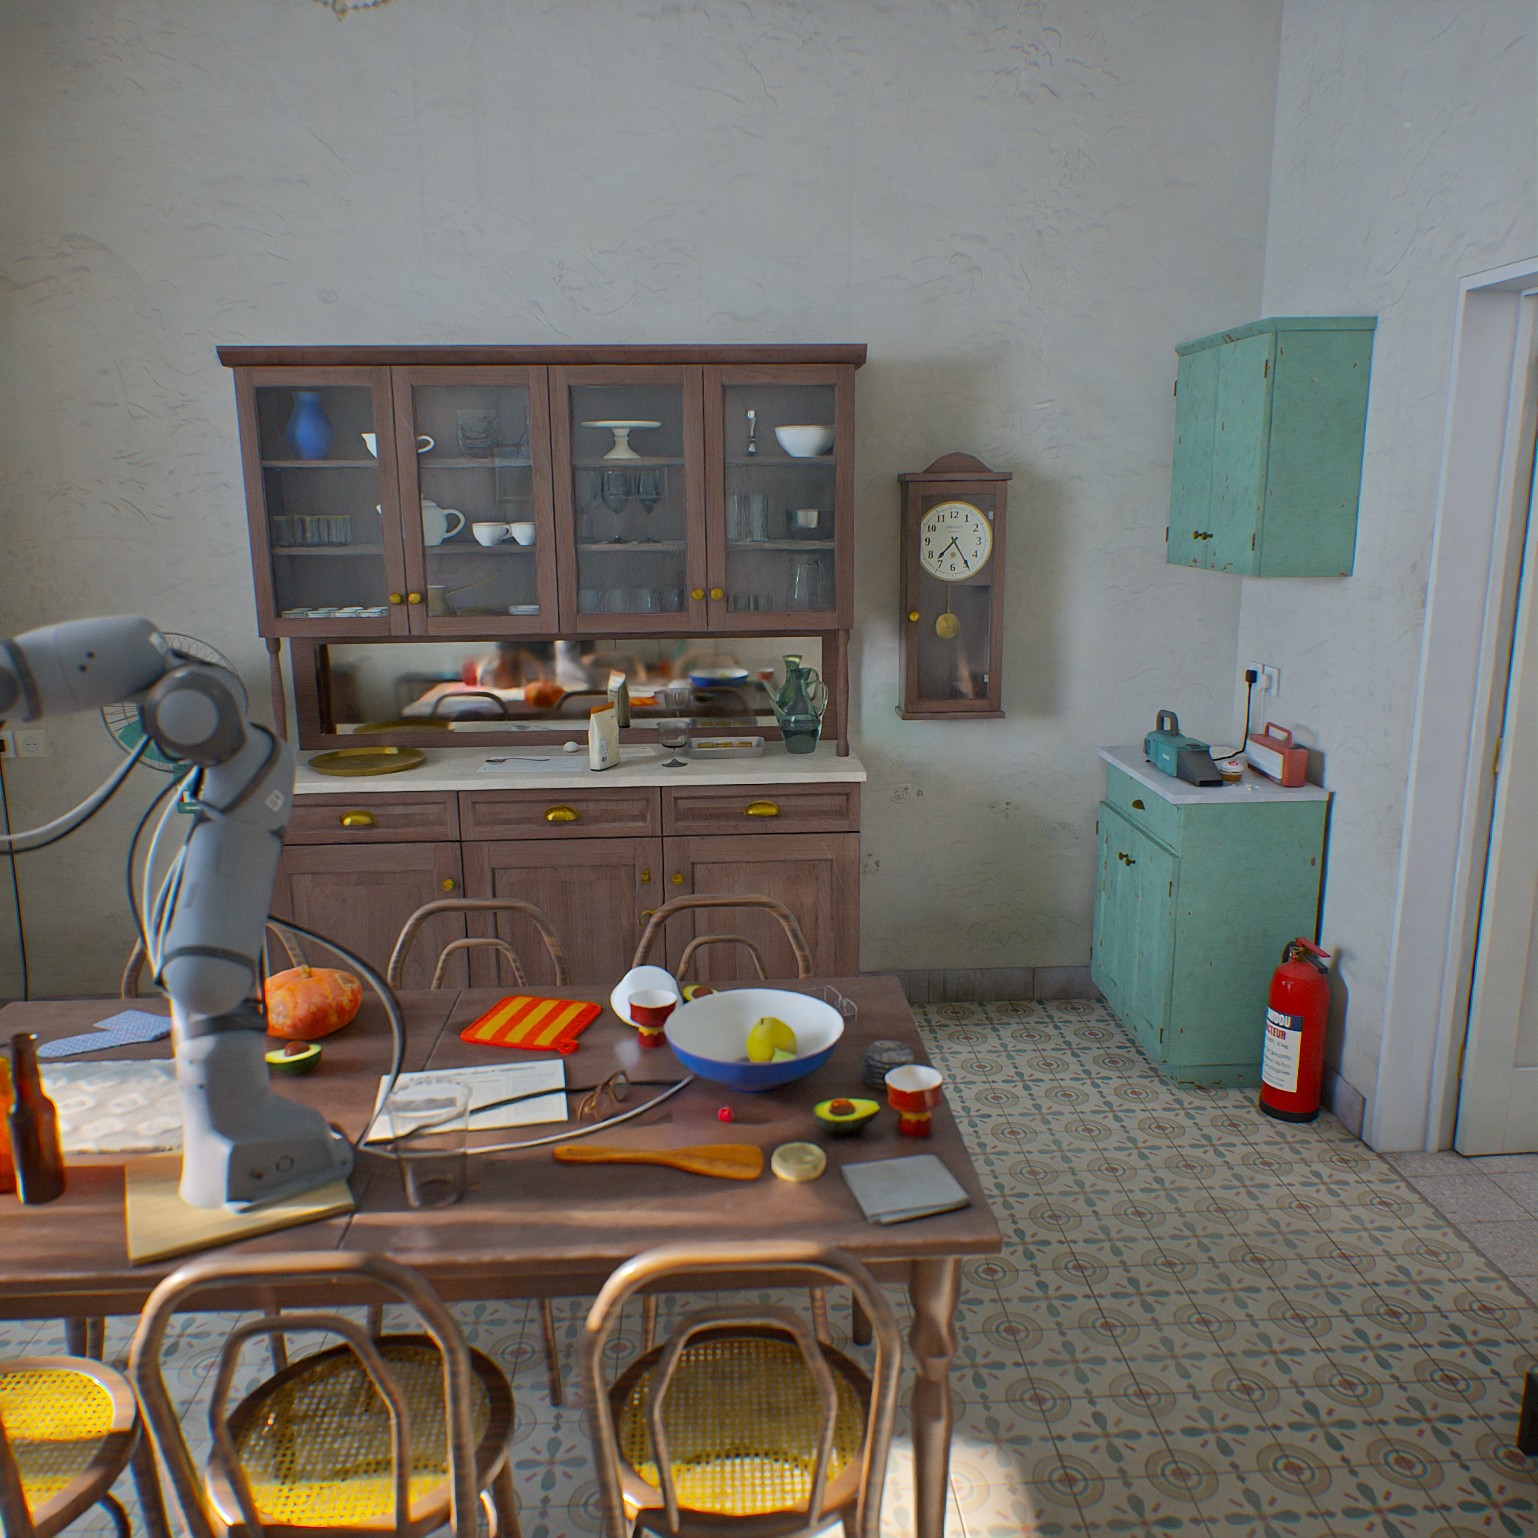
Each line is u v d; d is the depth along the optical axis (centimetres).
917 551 380.0
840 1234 162.4
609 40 358.4
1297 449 326.0
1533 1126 324.7
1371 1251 285.9
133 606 384.9
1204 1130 340.4
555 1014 229.1
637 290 373.3
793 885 363.8
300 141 359.7
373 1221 166.2
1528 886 309.7
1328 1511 213.5
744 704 396.8
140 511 379.0
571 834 356.8
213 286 366.6
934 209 373.0
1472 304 283.0
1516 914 311.1
